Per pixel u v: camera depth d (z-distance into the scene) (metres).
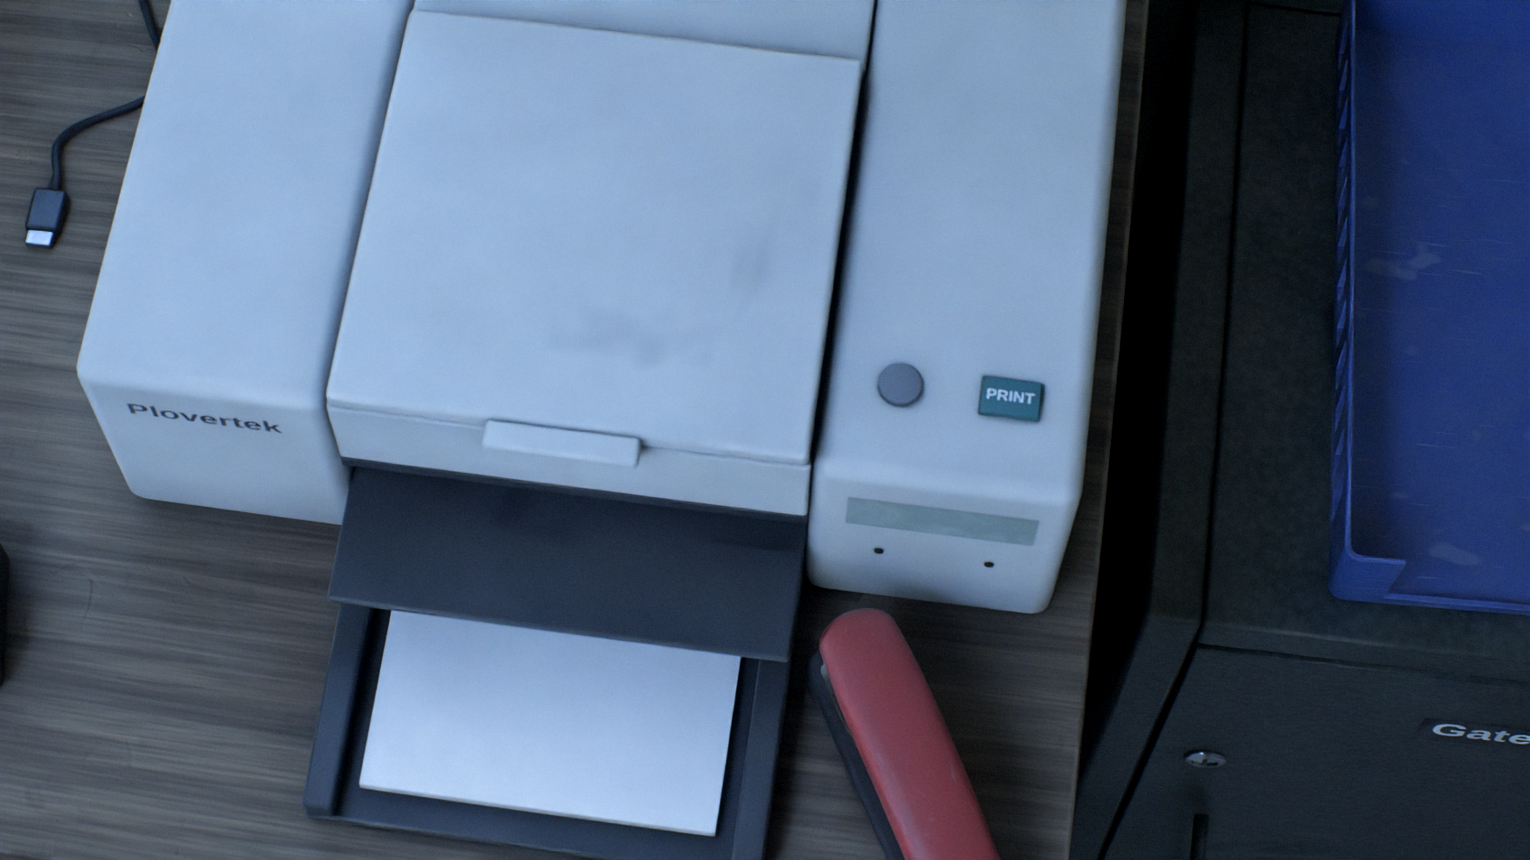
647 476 1.166
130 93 1.362
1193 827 1.734
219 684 1.243
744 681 1.235
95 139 1.352
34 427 1.291
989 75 1.212
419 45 1.203
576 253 1.164
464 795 1.207
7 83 1.364
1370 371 1.513
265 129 1.199
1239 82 1.589
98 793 1.222
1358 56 1.592
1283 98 1.584
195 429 1.186
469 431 1.150
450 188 1.176
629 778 1.211
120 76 1.366
